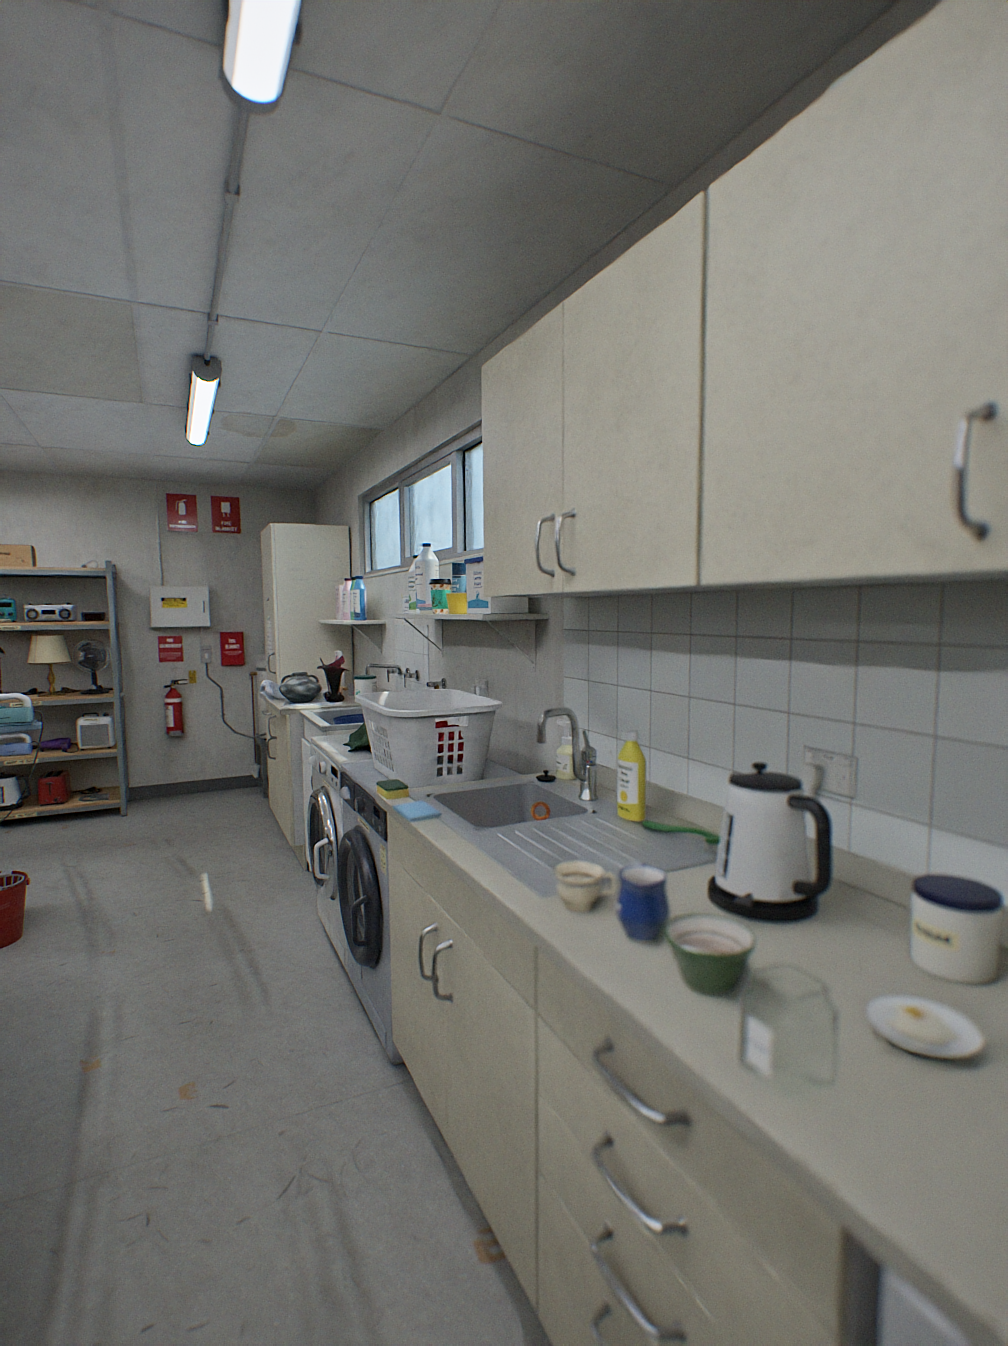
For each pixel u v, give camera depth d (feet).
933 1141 2.208
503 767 8.256
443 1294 4.768
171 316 7.717
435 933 5.470
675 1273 2.899
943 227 2.620
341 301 7.360
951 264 2.600
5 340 8.352
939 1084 2.471
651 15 3.858
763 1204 2.427
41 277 6.798
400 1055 7.110
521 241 6.210
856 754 4.203
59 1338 4.500
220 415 11.602
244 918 10.658
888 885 4.011
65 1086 6.901
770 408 3.401
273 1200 5.542
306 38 3.993
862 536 2.987
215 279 6.733
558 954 3.472
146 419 11.773
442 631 10.501
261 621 18.467
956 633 3.634
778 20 3.898
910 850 3.921
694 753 5.515
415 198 5.550
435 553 10.973
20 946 9.820
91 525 16.651
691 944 3.289
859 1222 1.961
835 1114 2.329
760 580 3.511
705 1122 2.682
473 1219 5.354
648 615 5.958
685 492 3.982
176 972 9.073
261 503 18.221
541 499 5.498
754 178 3.421
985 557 2.543
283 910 10.933
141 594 17.221
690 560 3.972
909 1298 1.946
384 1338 4.483
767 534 3.456
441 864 5.265
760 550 3.502
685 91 4.427
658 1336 2.859
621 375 4.475
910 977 3.187
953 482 2.632
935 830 3.786
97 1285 4.853
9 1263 5.023
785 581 3.452
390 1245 5.140
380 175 5.253
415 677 11.529
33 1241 5.198
